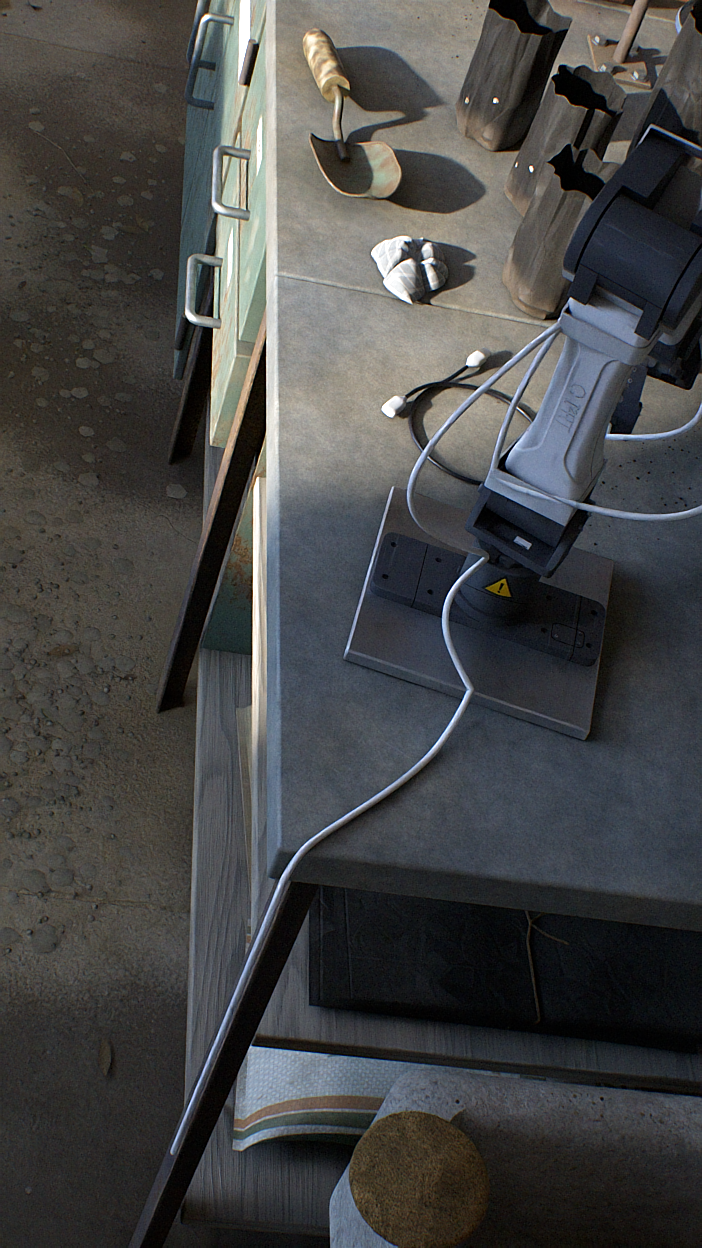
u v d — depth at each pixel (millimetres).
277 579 1535
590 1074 1714
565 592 1578
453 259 1904
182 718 2450
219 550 2266
